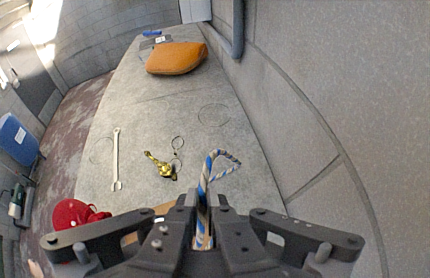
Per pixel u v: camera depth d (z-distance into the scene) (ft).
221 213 0.245
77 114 6.109
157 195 0.997
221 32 1.502
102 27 6.016
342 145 0.408
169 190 1.017
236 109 1.422
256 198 0.953
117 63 8.151
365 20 0.187
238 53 1.052
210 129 1.302
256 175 1.046
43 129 5.552
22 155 3.237
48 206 3.367
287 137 0.777
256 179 1.029
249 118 1.335
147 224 0.213
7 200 2.293
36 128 4.991
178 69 1.701
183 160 1.148
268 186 0.993
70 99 7.147
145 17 6.468
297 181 0.737
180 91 1.634
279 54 0.649
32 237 2.483
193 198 0.317
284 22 0.518
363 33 0.214
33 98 4.698
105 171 1.114
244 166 1.092
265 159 1.113
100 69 8.024
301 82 0.559
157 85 1.745
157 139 1.274
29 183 3.833
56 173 4.182
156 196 0.993
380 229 0.230
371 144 0.289
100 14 5.365
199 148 1.201
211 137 1.254
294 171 0.756
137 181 1.061
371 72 0.239
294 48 0.528
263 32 0.715
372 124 0.277
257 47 0.844
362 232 0.302
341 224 0.412
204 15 1.652
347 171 0.394
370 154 0.295
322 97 0.462
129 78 1.938
